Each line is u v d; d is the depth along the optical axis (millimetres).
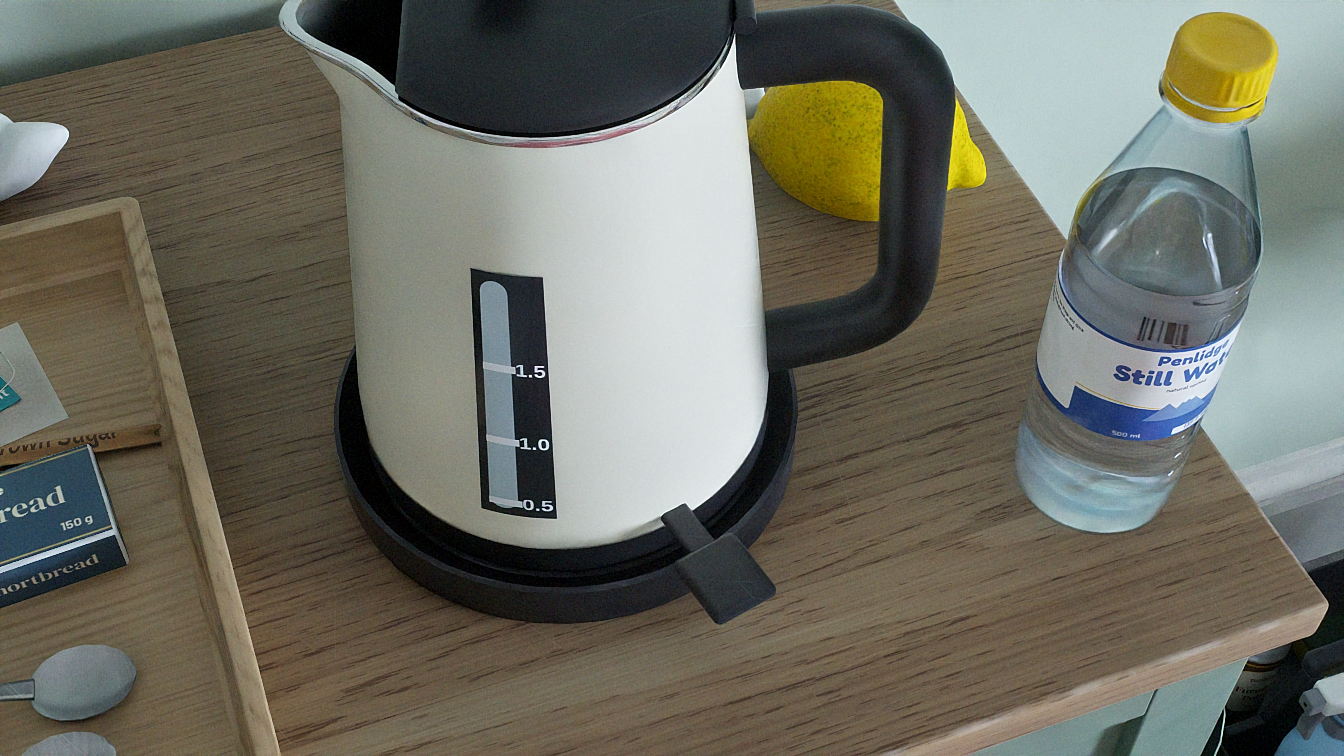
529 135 508
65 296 743
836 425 712
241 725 611
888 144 588
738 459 652
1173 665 647
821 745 620
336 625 650
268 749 578
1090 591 662
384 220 558
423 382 594
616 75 512
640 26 524
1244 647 658
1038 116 1166
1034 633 650
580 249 537
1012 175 806
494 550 639
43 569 637
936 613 655
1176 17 1143
